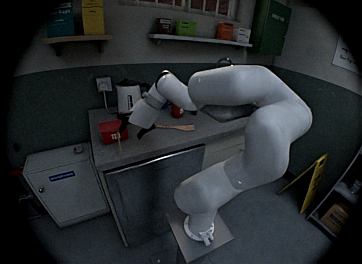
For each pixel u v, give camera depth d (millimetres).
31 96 841
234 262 1113
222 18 1268
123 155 704
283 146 235
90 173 1091
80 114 1050
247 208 1532
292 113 262
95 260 1035
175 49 1152
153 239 1226
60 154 1022
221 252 1175
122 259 1073
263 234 1309
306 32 1355
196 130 939
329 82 1308
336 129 1340
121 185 760
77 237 1154
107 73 1011
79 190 1112
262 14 1236
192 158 926
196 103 431
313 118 1510
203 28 1168
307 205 1523
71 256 1021
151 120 651
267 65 1732
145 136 845
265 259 1129
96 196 1219
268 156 247
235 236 1290
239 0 1236
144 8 915
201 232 595
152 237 1184
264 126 241
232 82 298
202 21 1135
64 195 1066
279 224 1391
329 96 1337
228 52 1391
